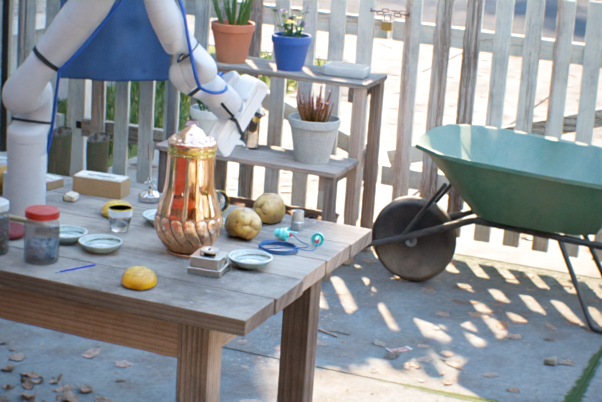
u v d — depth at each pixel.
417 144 5.260
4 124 6.406
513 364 4.819
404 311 5.271
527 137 5.632
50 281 2.896
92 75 6.185
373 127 5.815
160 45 6.077
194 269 2.990
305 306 3.393
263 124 8.212
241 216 3.223
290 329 3.422
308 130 5.440
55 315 2.982
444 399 4.488
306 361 3.429
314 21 6.011
